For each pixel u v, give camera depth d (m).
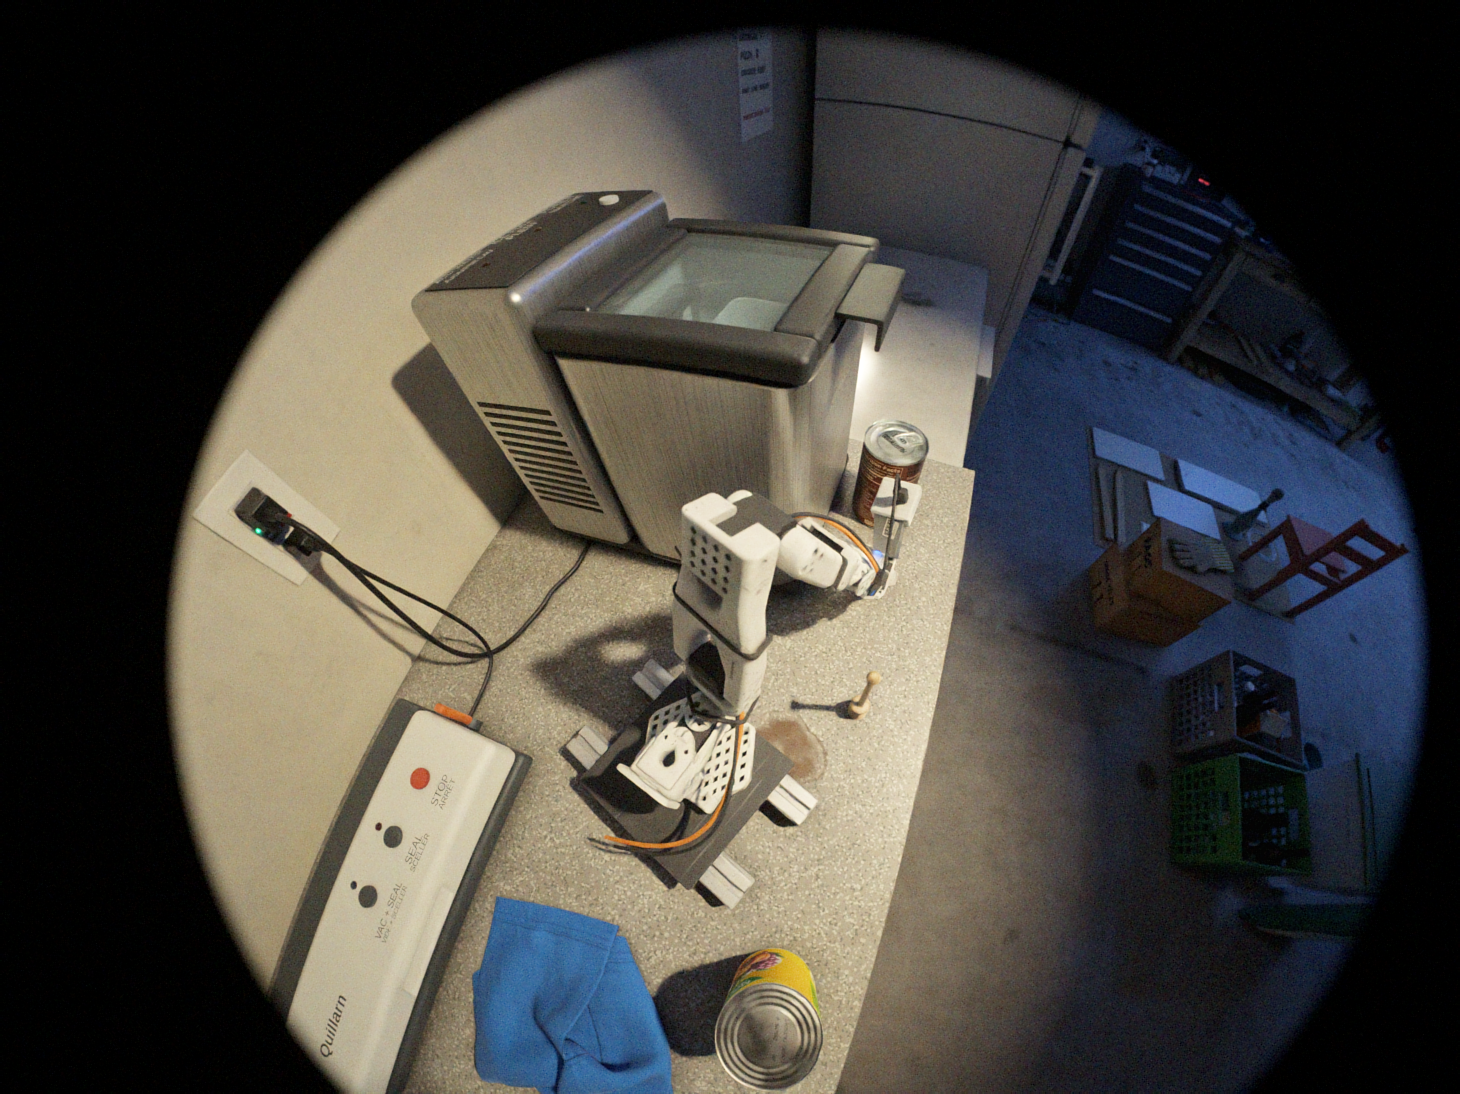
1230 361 2.202
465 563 0.514
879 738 0.448
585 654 0.478
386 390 0.338
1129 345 2.435
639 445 0.346
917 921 1.150
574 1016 0.309
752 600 0.222
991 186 0.878
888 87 0.734
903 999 1.066
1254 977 1.032
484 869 0.374
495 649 0.470
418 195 0.273
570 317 0.265
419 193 0.273
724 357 0.253
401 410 0.362
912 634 0.496
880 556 0.410
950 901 1.172
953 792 1.297
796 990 0.273
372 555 0.384
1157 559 1.254
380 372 0.325
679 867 0.362
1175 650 1.507
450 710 0.383
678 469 0.360
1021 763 1.334
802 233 0.327
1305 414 2.263
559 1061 0.298
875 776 0.432
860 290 0.280
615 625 0.493
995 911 1.159
